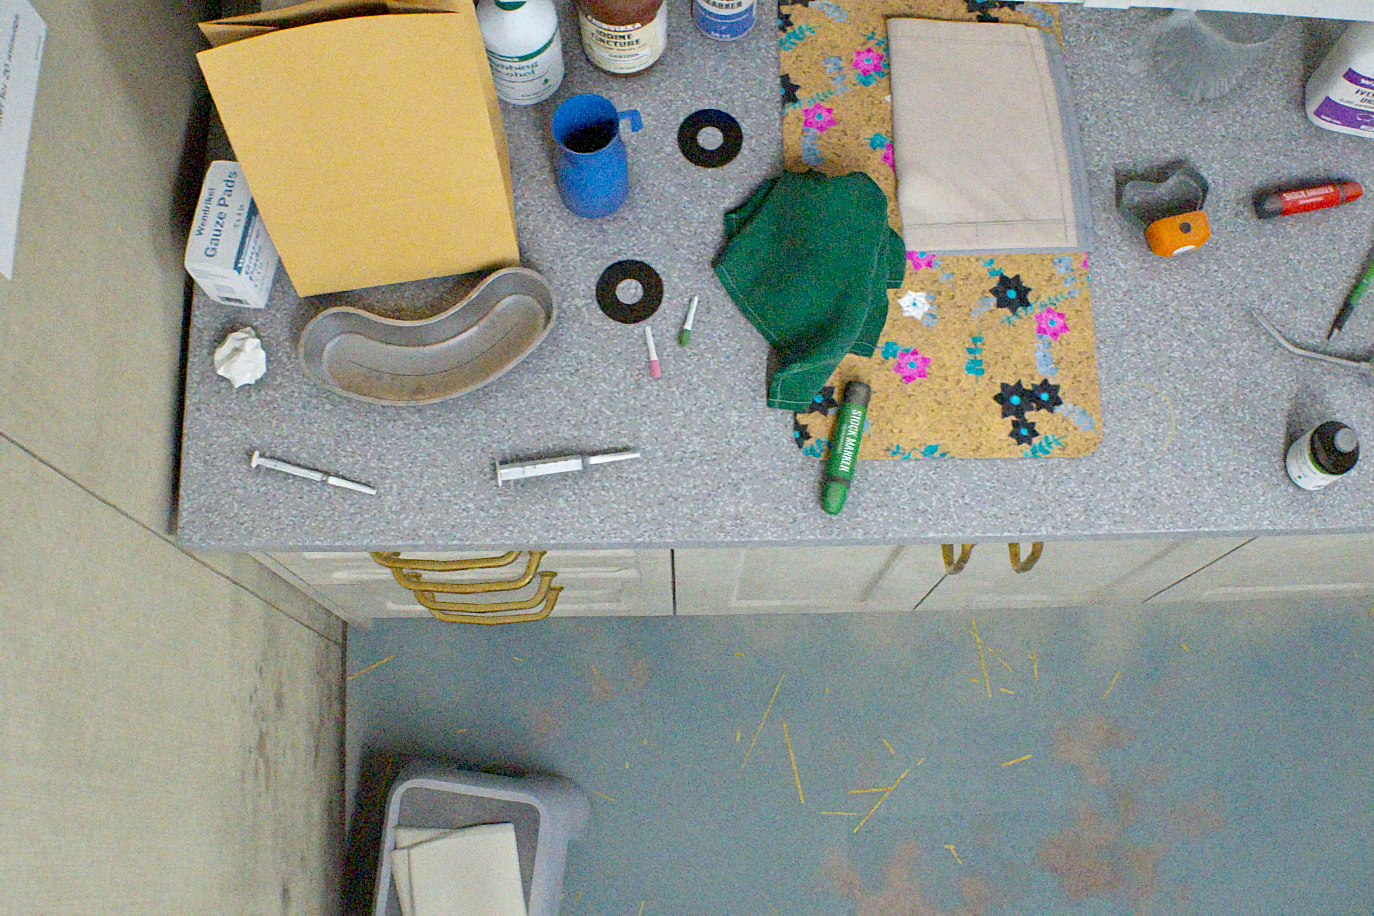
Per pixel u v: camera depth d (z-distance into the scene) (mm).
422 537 1486
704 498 1494
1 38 1087
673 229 1555
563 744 2340
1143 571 1960
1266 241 1553
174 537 1542
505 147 1570
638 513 1491
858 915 2280
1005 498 1493
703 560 1813
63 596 1236
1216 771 2323
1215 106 1588
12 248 1126
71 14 1233
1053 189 1552
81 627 1275
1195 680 2356
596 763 2333
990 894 2285
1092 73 1596
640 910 2283
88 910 1248
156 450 1489
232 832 1706
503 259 1521
